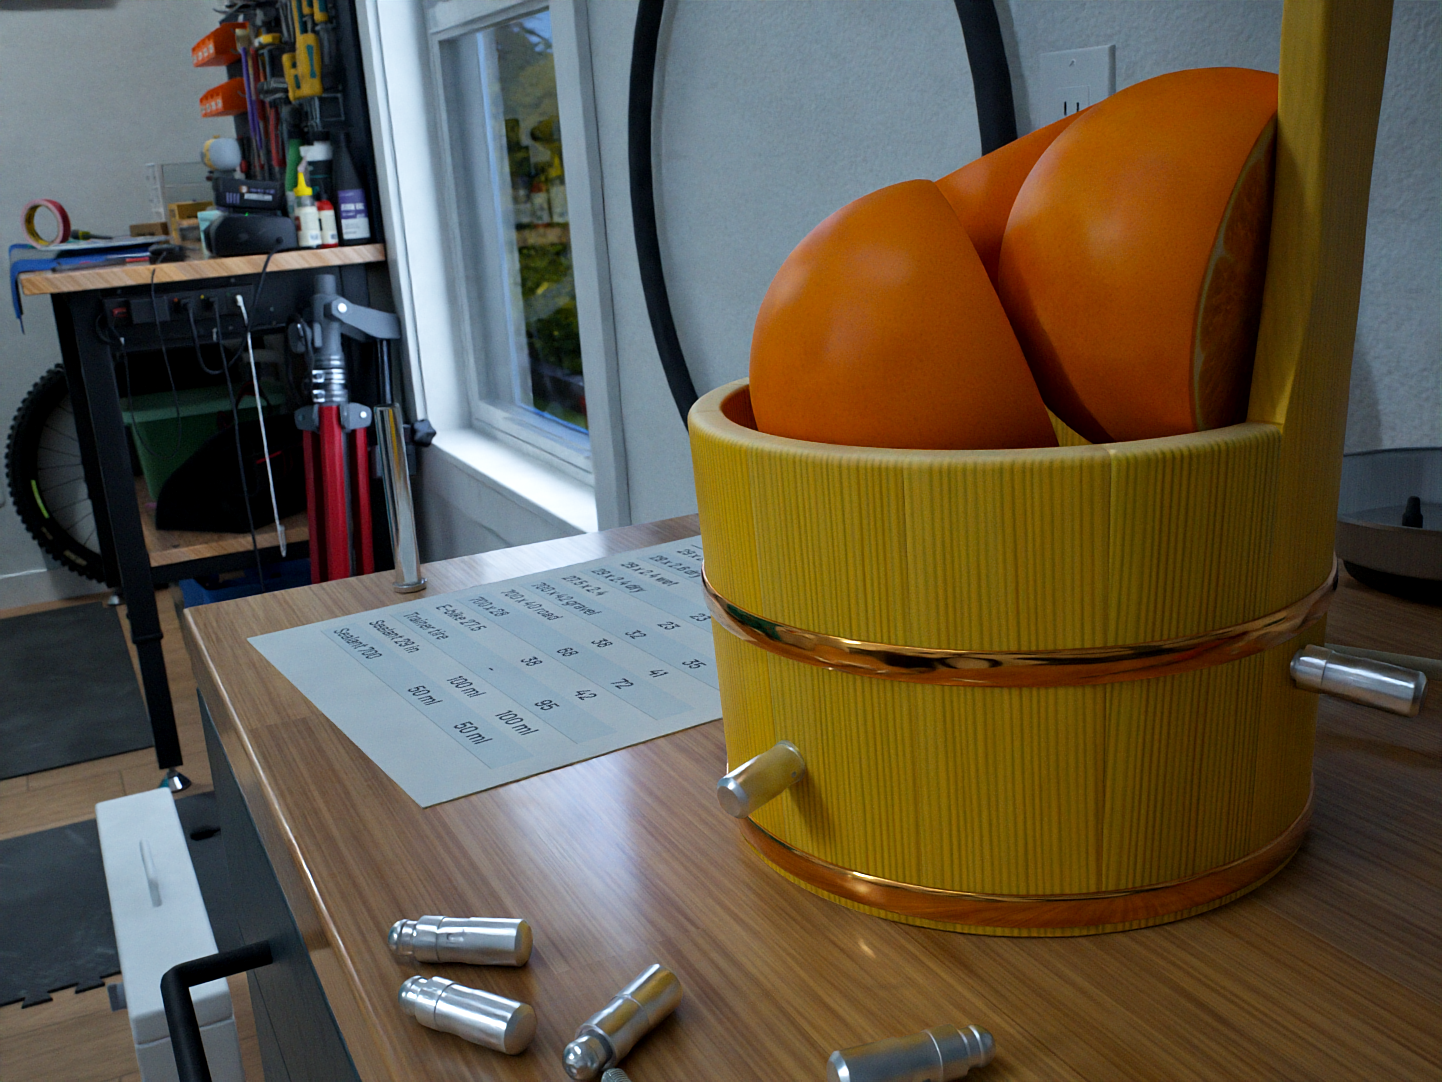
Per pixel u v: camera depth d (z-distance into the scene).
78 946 2.206
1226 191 0.320
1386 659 0.481
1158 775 0.353
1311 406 0.346
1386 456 0.673
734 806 0.370
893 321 0.346
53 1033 1.996
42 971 2.144
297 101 2.830
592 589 0.677
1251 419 0.347
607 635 0.612
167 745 2.728
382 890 0.413
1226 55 0.830
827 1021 0.338
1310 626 0.368
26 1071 1.914
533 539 2.156
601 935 0.381
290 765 0.503
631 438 1.773
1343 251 0.343
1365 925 0.361
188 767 2.858
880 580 0.347
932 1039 0.310
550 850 0.429
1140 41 0.889
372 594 0.695
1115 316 0.332
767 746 0.393
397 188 2.571
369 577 0.724
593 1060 0.317
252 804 0.531
